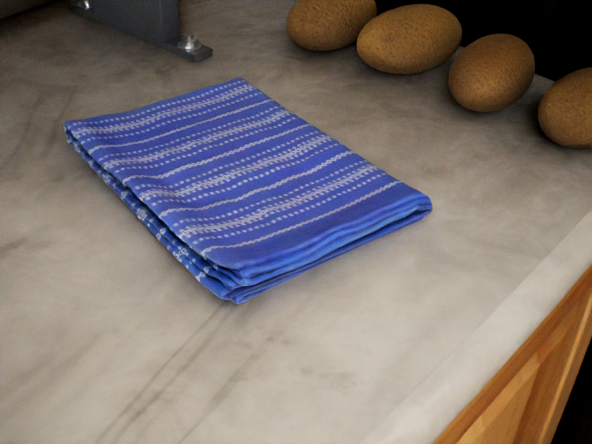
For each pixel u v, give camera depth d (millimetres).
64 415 389
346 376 421
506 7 774
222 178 552
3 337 430
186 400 402
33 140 605
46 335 434
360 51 707
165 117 617
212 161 570
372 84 708
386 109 670
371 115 660
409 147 620
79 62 723
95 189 554
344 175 561
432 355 436
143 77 701
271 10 846
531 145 633
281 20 824
